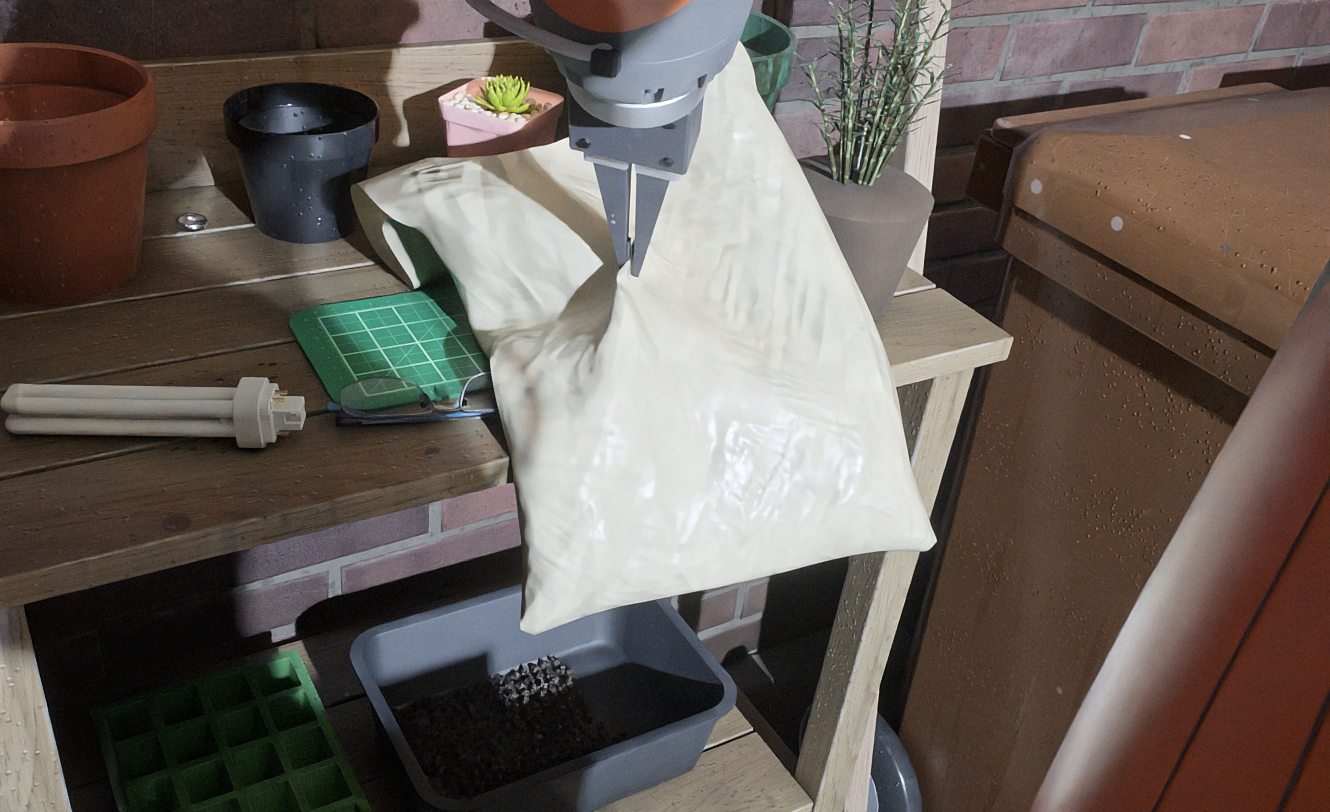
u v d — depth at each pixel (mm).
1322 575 115
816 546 781
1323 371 134
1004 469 1165
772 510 762
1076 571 1118
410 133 1042
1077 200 992
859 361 786
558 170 819
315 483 680
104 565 619
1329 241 883
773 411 754
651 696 1272
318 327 812
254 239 912
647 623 1271
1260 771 109
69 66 840
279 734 1125
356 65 987
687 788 1185
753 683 1727
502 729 1217
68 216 771
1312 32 1651
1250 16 1565
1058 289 1052
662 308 758
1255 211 919
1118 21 1445
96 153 752
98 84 845
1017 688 1229
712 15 517
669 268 799
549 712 1235
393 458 706
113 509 645
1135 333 995
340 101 944
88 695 1218
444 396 761
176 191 965
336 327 815
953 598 1279
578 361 729
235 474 679
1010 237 1066
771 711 1687
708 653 1198
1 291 802
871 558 1032
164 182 960
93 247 796
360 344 800
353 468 695
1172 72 1549
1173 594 140
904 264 881
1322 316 143
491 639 1250
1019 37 1377
